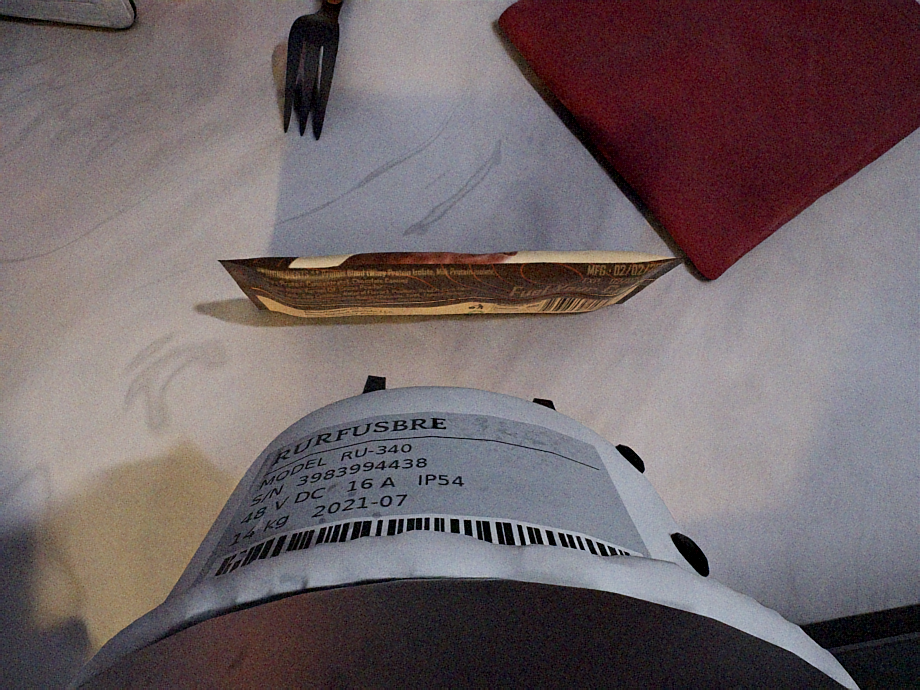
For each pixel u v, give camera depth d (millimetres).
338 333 248
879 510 260
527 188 277
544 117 288
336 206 262
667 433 256
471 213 270
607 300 239
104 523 218
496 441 66
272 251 253
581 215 277
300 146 267
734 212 275
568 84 277
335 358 245
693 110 289
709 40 296
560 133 287
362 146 271
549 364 257
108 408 228
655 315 269
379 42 286
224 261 187
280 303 218
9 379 226
